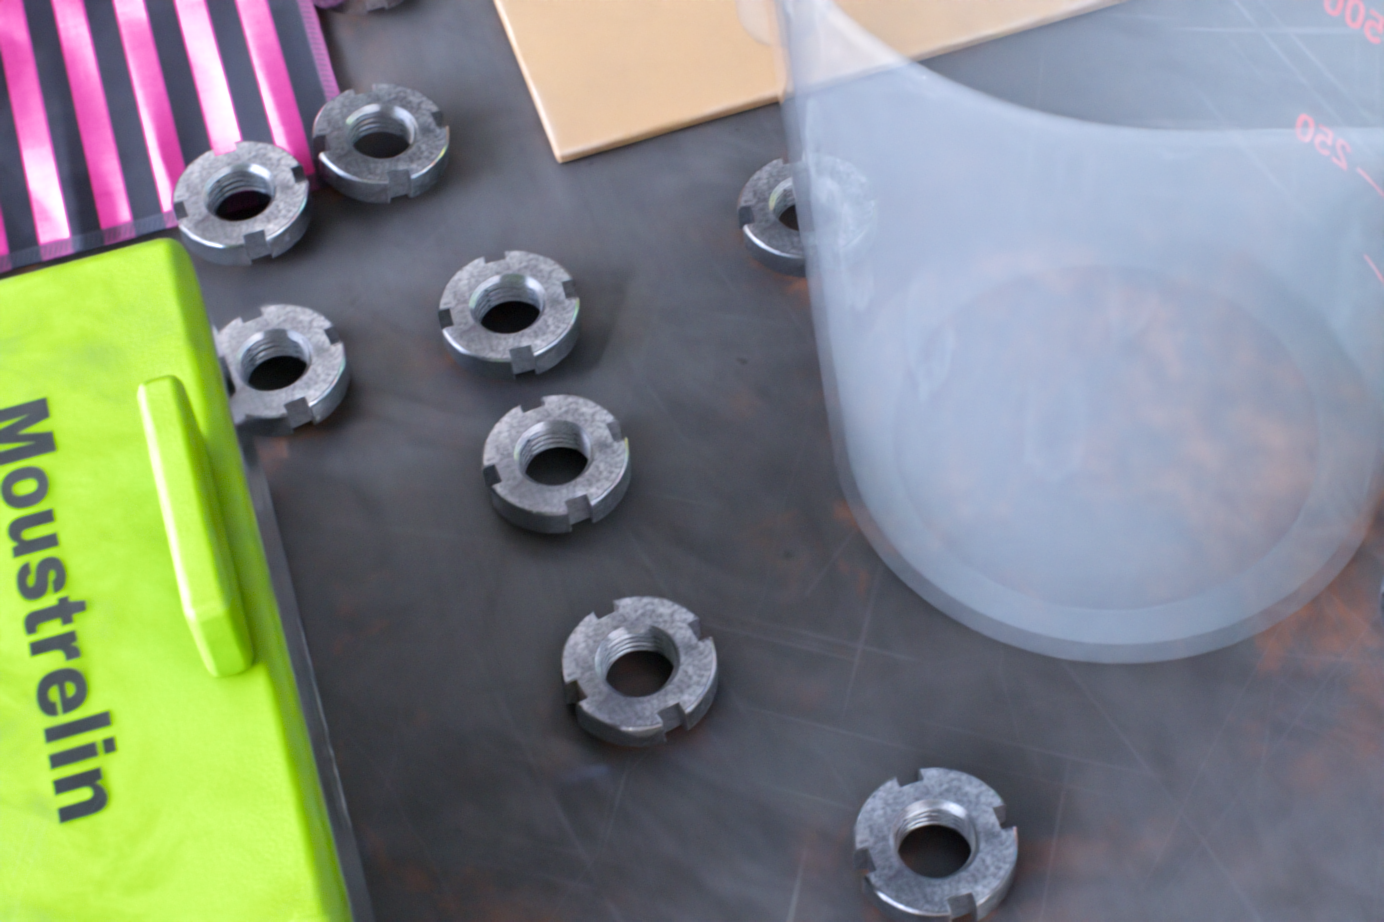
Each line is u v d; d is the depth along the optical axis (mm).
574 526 485
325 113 532
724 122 539
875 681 463
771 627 470
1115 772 450
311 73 551
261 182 529
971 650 465
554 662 469
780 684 464
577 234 525
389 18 562
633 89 542
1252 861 439
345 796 456
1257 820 443
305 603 479
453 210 530
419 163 526
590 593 477
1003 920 436
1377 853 438
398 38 558
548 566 481
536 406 501
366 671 470
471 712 464
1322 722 453
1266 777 448
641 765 456
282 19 561
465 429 499
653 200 529
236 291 522
